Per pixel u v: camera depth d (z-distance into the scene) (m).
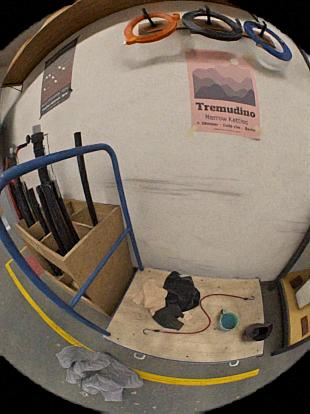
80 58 0.386
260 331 0.272
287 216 0.461
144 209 0.718
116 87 0.463
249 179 0.479
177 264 0.838
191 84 0.381
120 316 0.526
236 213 0.565
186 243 0.734
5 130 0.927
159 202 0.671
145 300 0.595
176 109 0.454
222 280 0.680
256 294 0.517
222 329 0.373
